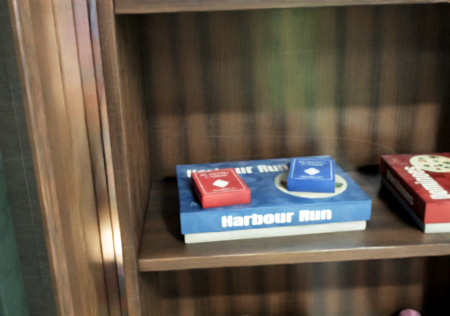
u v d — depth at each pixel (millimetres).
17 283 454
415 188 741
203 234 705
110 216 838
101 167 773
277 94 889
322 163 794
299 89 888
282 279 1011
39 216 454
